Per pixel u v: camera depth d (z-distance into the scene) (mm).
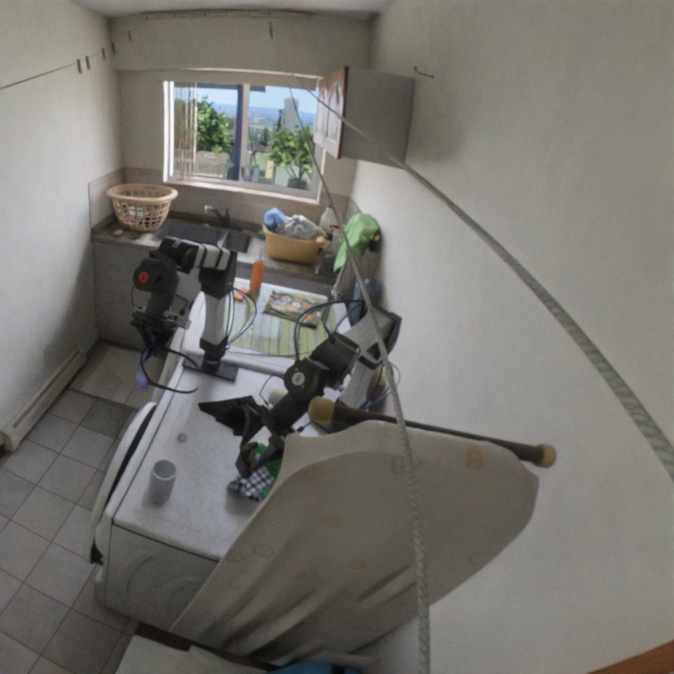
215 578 571
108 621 1167
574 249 250
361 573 386
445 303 707
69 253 2284
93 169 2347
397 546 339
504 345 425
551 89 259
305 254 1884
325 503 386
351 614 424
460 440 277
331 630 467
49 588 1323
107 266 2574
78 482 1843
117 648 1055
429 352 755
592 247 210
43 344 2220
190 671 537
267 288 1621
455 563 282
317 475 379
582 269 231
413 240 974
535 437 281
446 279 716
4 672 978
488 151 504
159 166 2635
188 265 773
